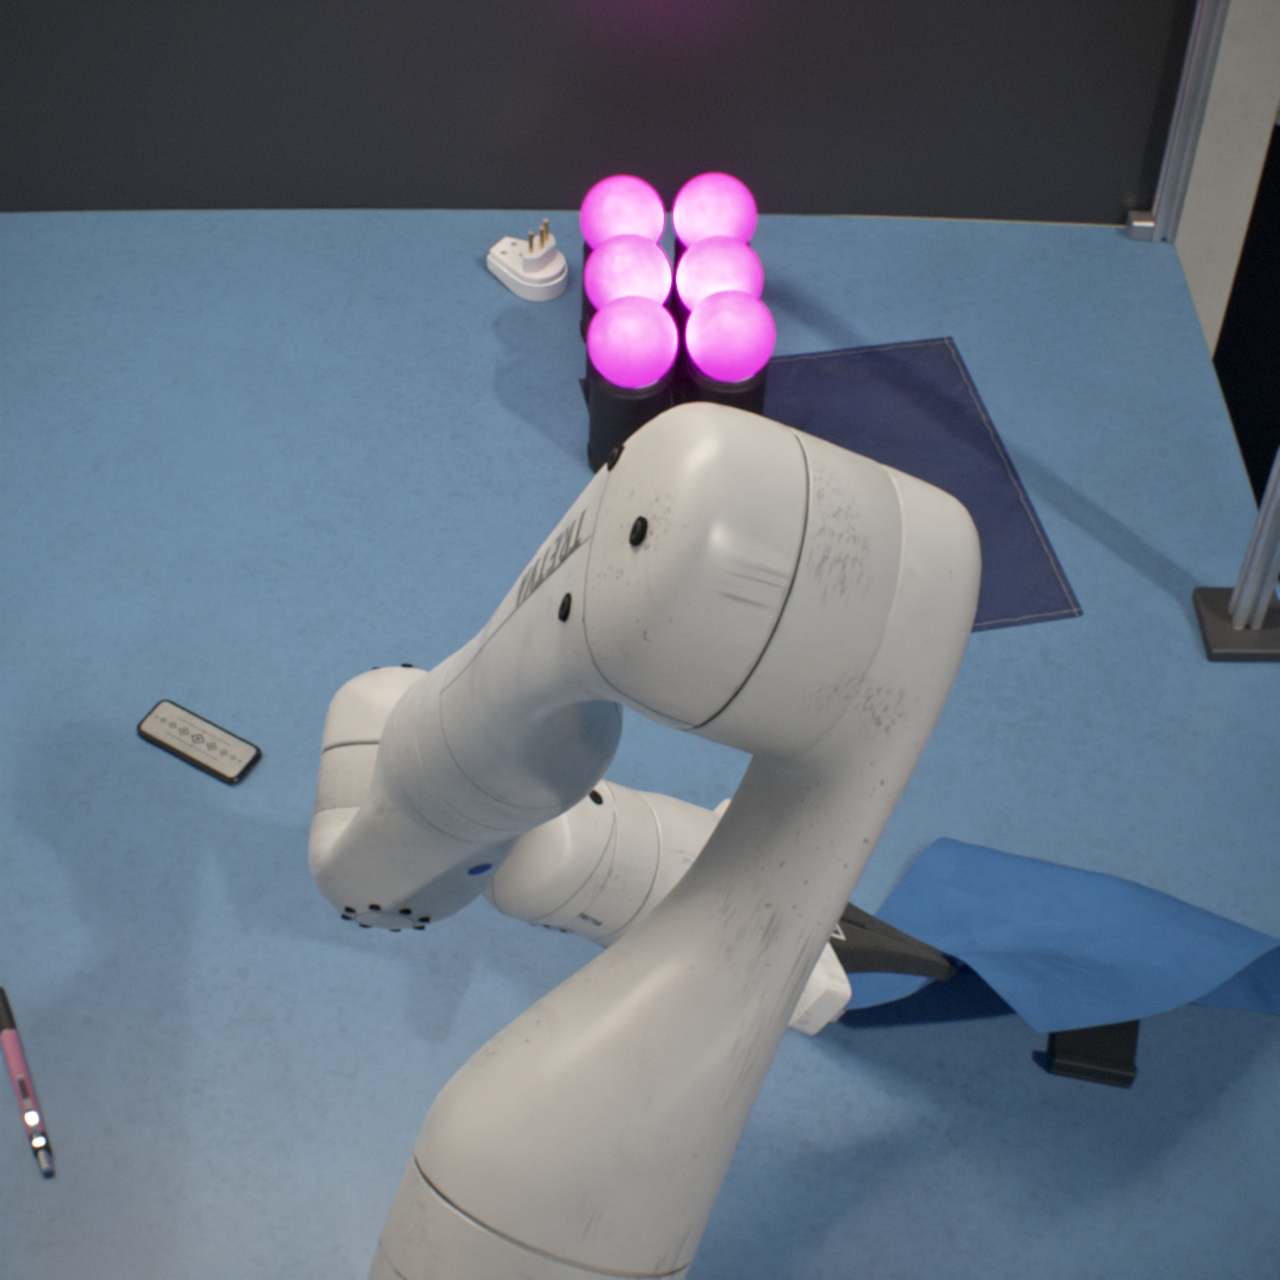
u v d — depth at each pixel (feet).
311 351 5.286
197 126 5.470
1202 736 4.573
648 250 4.873
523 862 3.048
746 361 4.759
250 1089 3.900
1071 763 4.509
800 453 1.986
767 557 1.917
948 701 4.611
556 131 5.528
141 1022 3.983
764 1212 3.780
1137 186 5.688
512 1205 1.999
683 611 1.909
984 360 5.372
